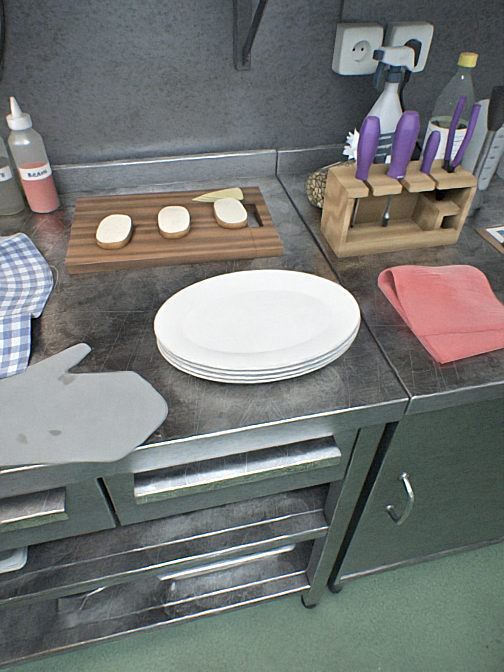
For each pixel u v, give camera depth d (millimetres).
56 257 848
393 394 636
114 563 854
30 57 874
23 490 572
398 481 846
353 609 1259
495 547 1385
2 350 663
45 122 954
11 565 813
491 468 902
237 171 1079
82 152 1009
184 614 1091
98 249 834
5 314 730
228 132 1051
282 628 1223
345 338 647
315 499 950
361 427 653
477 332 710
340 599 1276
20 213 956
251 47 946
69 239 891
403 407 642
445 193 872
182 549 874
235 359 622
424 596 1286
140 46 902
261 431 603
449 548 1192
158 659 1169
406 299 754
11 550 848
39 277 800
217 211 910
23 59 873
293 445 658
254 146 1087
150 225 895
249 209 973
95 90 935
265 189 1052
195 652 1181
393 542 1064
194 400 622
